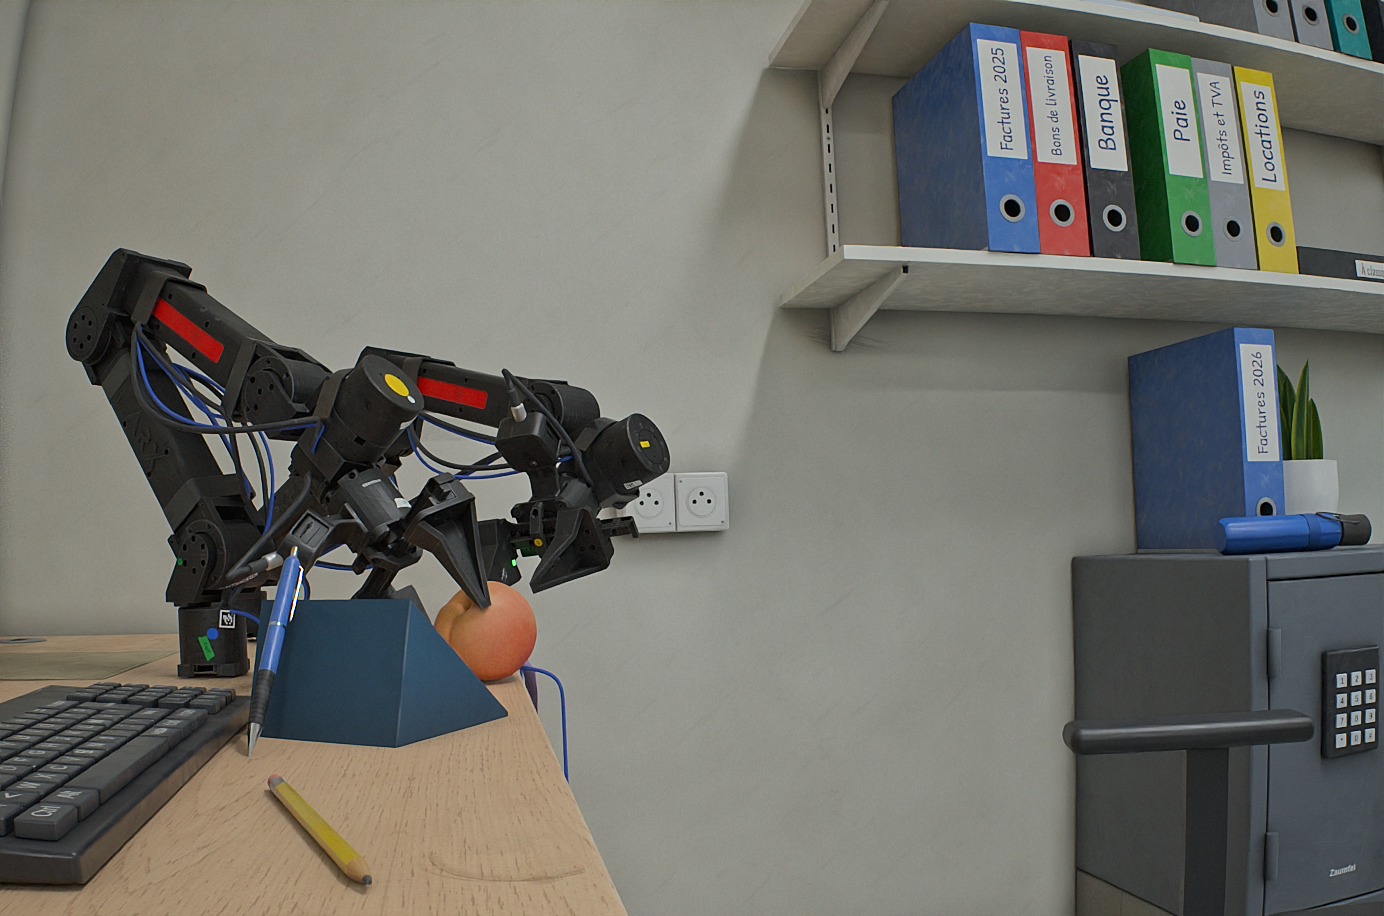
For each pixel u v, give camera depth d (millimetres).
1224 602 1389
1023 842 1749
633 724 1628
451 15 1610
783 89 1714
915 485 1732
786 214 1706
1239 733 944
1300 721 938
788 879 1667
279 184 1550
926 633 1726
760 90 1706
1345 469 1913
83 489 1477
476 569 861
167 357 1011
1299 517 1453
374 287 1575
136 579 1489
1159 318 1810
